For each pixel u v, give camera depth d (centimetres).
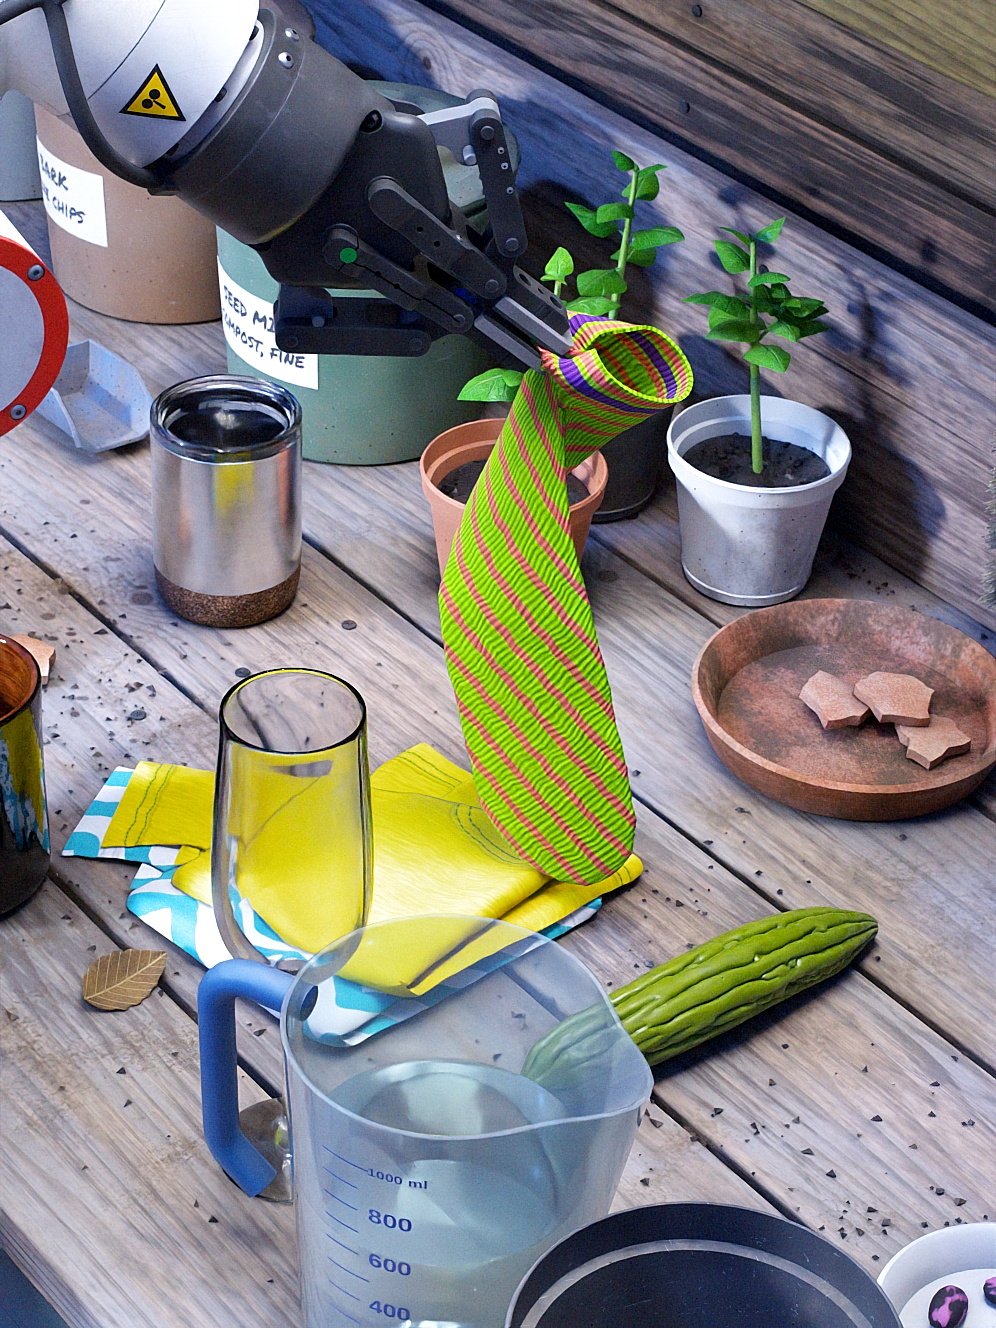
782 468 152.3
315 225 113.2
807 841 137.7
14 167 183.6
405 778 139.1
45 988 127.3
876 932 131.4
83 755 140.5
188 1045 124.8
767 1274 103.2
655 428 155.5
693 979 123.9
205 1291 113.9
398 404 159.9
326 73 109.7
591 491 149.4
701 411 153.6
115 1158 119.4
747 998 124.7
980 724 144.3
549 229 169.9
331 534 156.7
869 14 143.5
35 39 104.7
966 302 150.4
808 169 156.4
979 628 152.2
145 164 108.9
